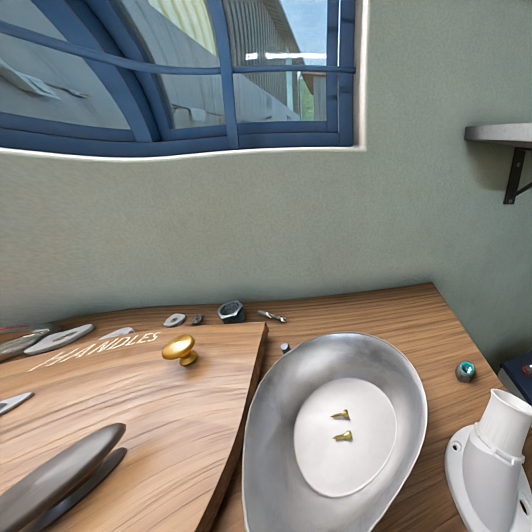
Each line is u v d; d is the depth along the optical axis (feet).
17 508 0.303
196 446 0.375
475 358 0.755
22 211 0.592
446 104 0.848
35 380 0.499
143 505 0.326
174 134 1.098
